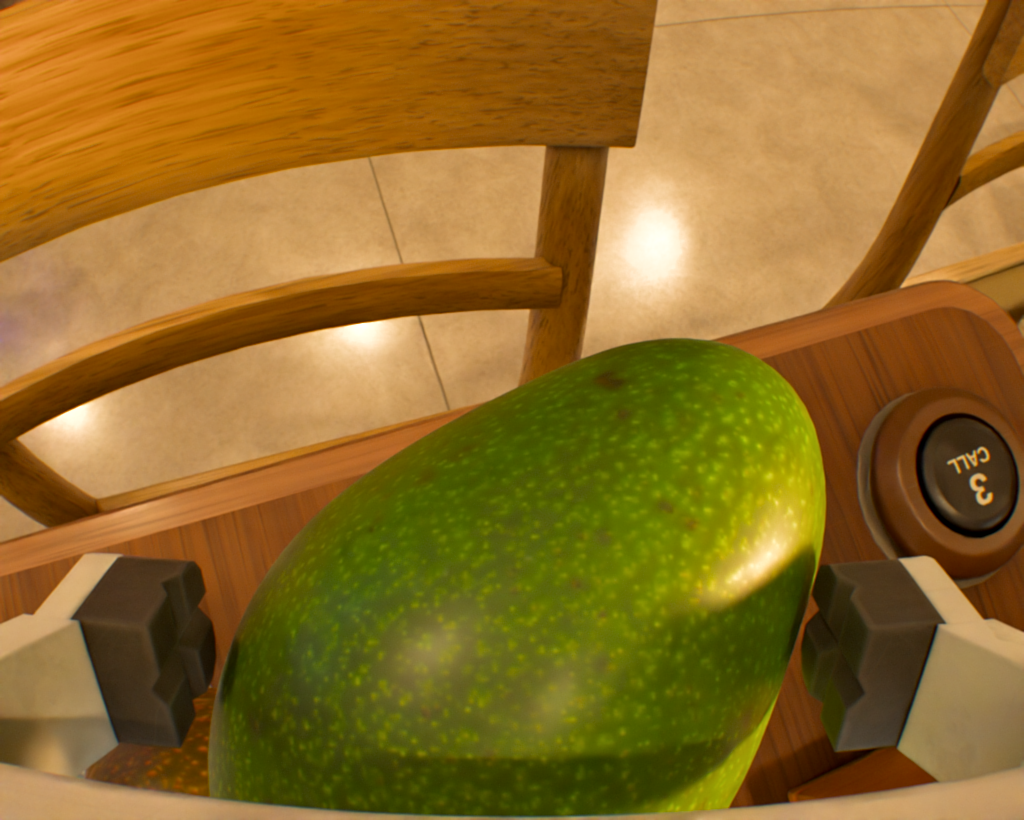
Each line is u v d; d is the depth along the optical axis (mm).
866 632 81
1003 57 375
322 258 1106
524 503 86
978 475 241
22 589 234
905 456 245
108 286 1080
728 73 1262
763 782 225
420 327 1076
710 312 1104
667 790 79
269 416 1026
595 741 76
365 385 1046
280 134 325
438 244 1120
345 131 331
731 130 1218
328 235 1118
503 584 81
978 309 285
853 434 265
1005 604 246
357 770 76
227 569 241
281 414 1027
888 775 191
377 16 283
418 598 82
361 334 1069
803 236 1157
